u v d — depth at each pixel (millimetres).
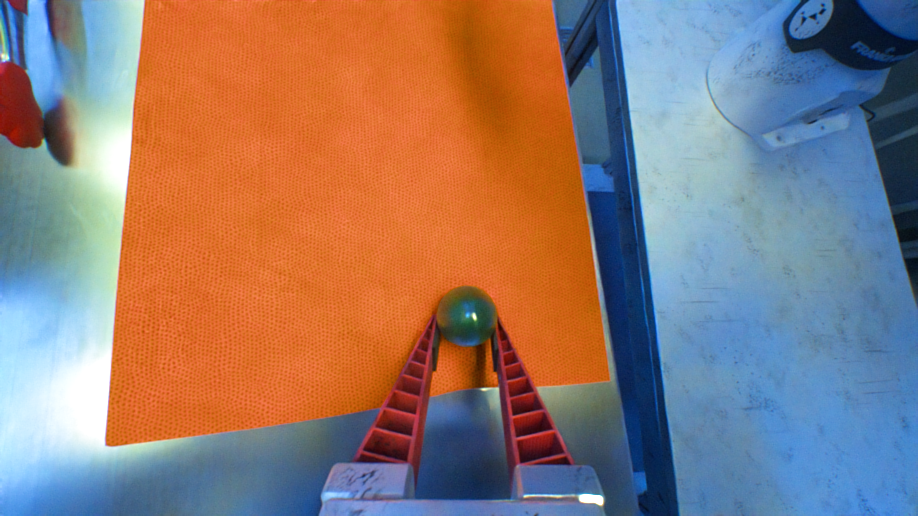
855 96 387
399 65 253
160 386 191
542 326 233
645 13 448
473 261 234
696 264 387
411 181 238
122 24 228
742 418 360
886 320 414
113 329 193
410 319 220
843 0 310
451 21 268
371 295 219
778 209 420
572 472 104
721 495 340
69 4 225
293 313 209
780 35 365
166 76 225
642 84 425
